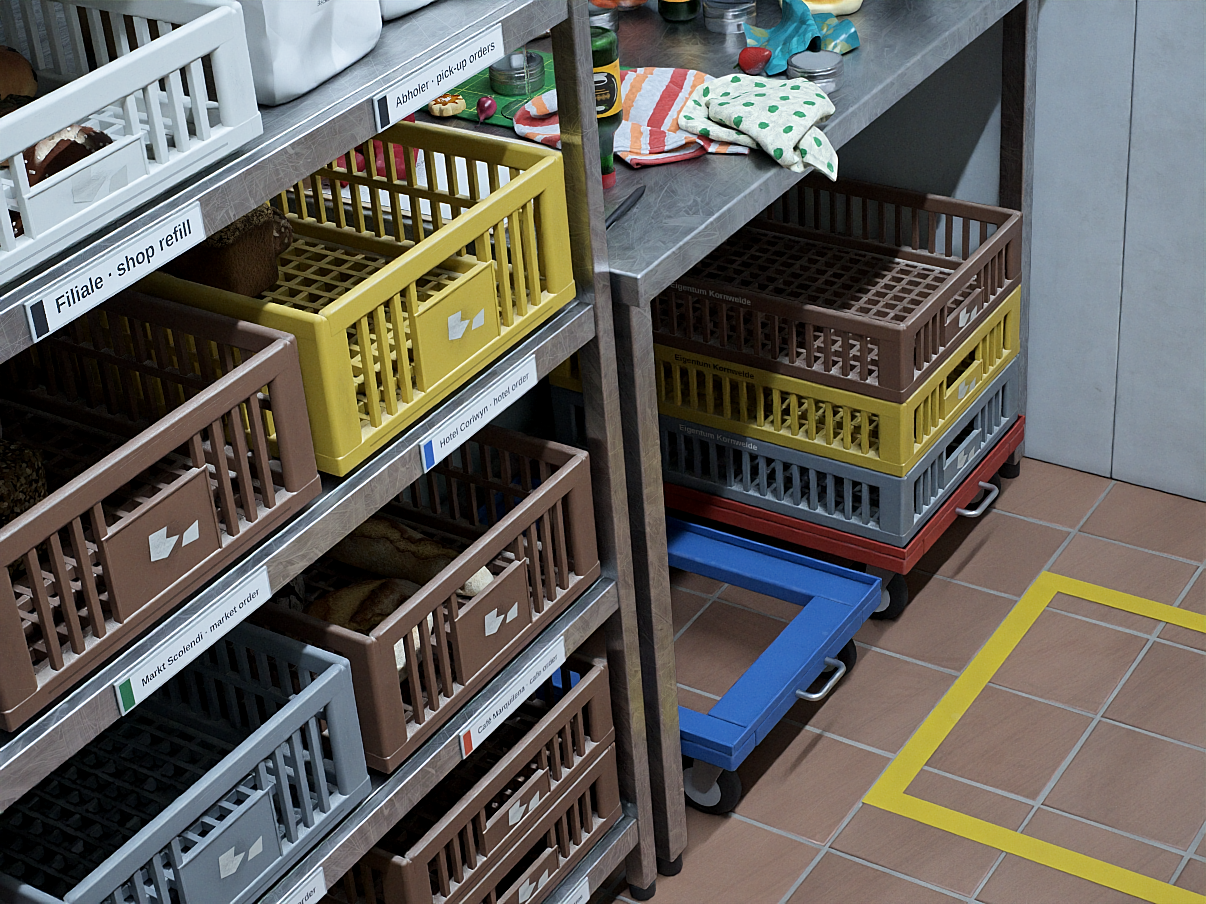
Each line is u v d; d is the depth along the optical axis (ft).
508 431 8.166
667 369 11.107
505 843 8.157
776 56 9.263
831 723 10.096
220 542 6.352
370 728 7.319
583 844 8.683
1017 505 11.501
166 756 7.528
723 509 10.787
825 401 10.140
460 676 7.642
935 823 9.455
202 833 7.258
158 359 6.796
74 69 6.740
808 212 11.902
